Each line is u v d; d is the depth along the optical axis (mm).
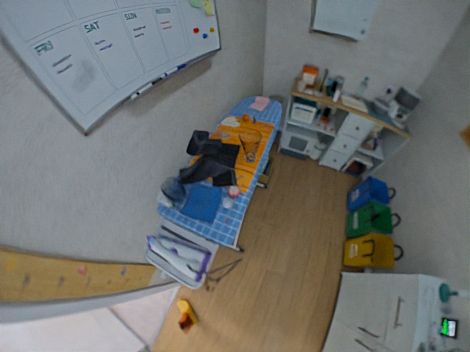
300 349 778
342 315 758
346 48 849
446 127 497
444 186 506
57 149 179
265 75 1421
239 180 609
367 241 894
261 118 838
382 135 1295
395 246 797
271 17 853
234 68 802
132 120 356
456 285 270
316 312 935
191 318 884
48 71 103
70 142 205
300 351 768
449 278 322
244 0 518
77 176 242
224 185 592
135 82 302
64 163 203
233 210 543
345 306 783
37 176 147
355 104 1029
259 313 970
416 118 795
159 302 995
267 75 1413
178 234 509
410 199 797
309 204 1465
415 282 382
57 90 135
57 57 105
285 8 749
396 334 328
